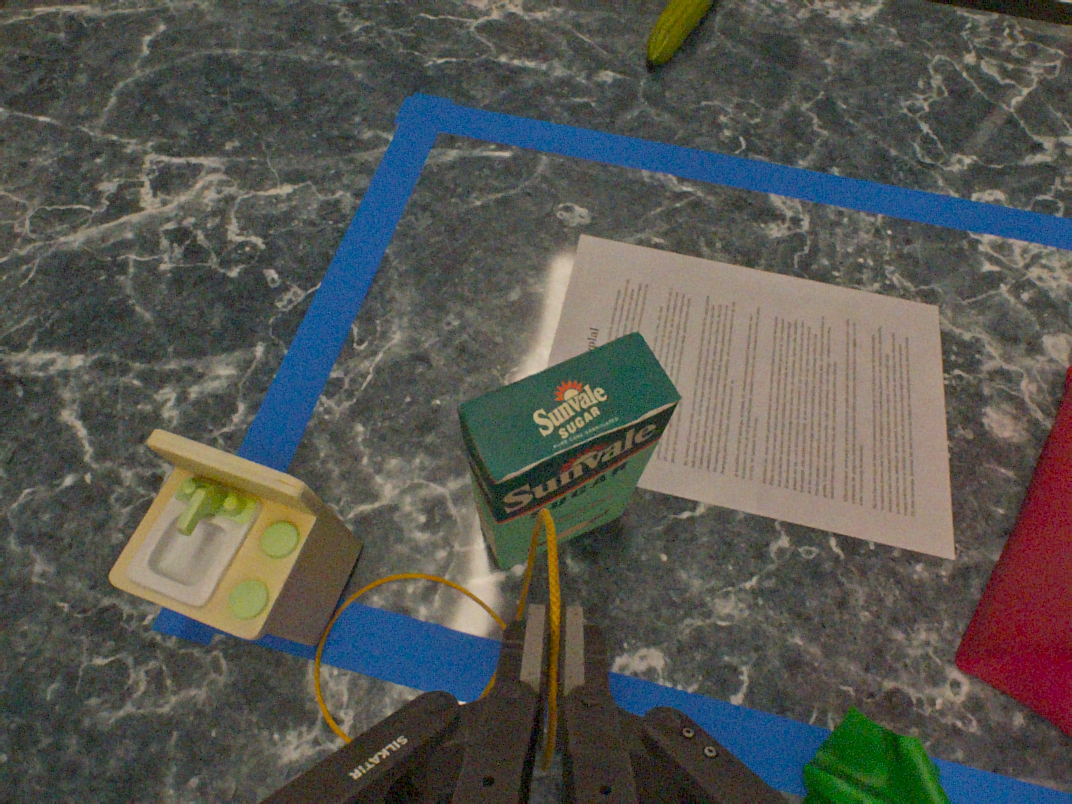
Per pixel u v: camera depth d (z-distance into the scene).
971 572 0.414
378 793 0.131
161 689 0.370
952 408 0.469
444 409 0.456
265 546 0.313
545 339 0.485
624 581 0.405
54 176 0.545
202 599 0.300
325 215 0.534
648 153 0.577
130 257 0.509
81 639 0.381
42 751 0.354
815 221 0.547
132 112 0.582
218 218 0.529
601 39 0.649
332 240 0.522
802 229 0.542
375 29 0.646
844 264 0.526
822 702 0.377
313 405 0.454
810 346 0.489
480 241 0.526
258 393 0.458
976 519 0.431
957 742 0.369
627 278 0.513
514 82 0.616
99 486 0.423
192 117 0.582
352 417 0.451
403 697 0.372
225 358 0.470
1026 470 0.448
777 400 0.467
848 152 0.586
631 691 0.377
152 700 0.367
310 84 0.606
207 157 0.560
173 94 0.595
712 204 0.552
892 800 0.343
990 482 0.443
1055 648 0.318
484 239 0.527
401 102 0.598
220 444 0.439
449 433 0.448
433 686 0.375
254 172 0.553
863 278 0.520
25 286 0.493
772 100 0.615
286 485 0.294
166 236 0.519
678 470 0.440
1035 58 0.656
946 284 0.520
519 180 0.558
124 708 0.365
